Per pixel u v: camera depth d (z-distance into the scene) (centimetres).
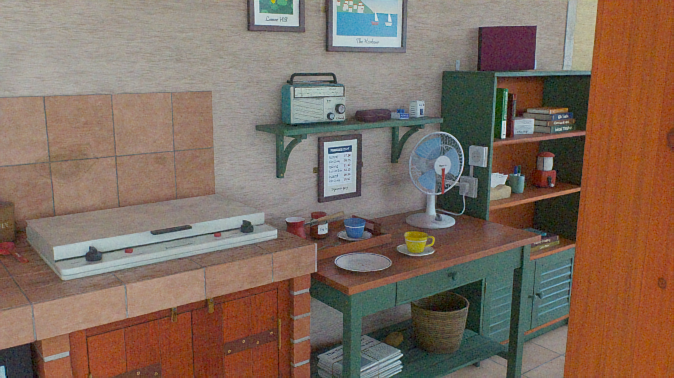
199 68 214.3
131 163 204.6
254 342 174.8
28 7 179.4
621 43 71.0
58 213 193.4
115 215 180.6
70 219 175.9
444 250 230.5
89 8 189.5
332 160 255.3
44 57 184.2
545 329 327.6
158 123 207.9
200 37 212.6
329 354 240.5
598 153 74.9
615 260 74.8
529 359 299.3
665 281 70.3
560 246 320.7
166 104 208.5
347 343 202.2
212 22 214.3
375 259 217.0
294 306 179.1
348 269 204.2
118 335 150.3
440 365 251.7
